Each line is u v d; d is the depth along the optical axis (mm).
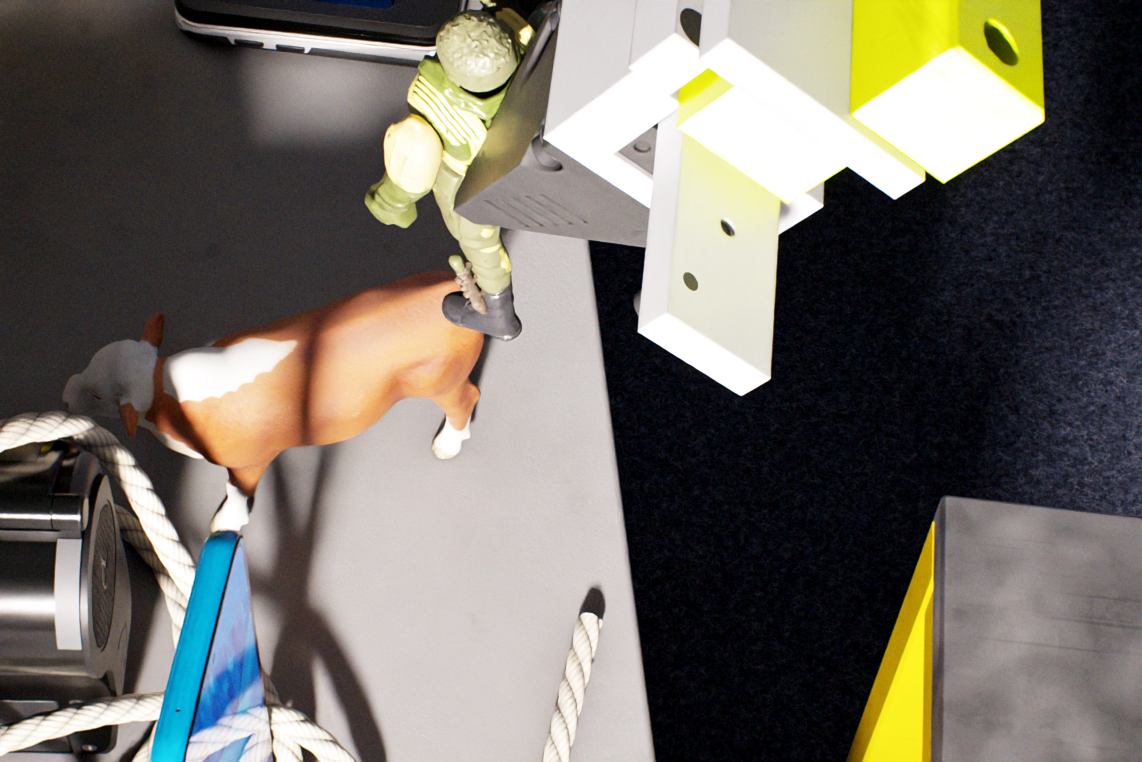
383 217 444
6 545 602
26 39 856
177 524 746
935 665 775
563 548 748
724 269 333
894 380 1817
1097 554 793
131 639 723
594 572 744
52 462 607
